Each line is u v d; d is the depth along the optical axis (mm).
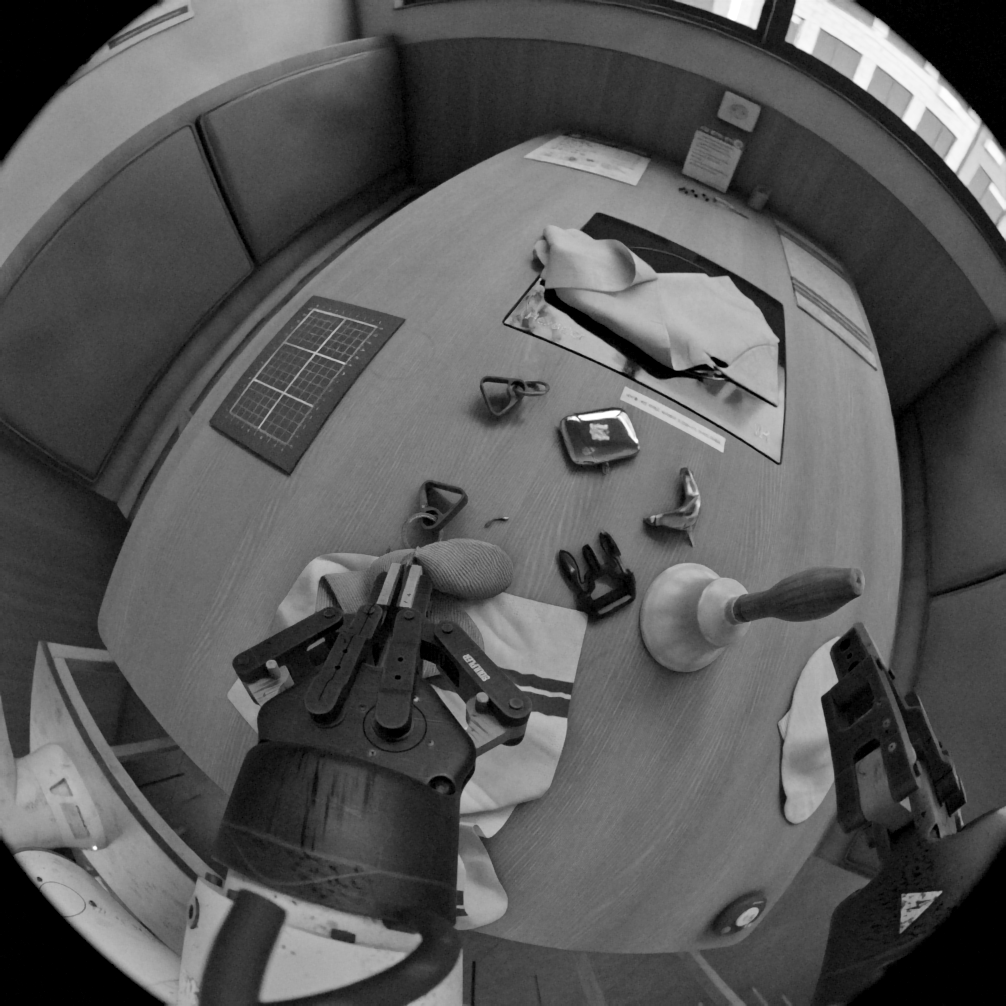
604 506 279
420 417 298
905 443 680
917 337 503
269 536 259
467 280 356
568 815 202
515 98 571
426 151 815
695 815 197
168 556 246
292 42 259
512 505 276
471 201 424
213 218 439
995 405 264
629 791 208
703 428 308
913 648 441
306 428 288
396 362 316
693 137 499
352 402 301
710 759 215
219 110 245
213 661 222
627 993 389
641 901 166
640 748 220
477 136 724
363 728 109
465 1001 391
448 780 99
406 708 113
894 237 357
